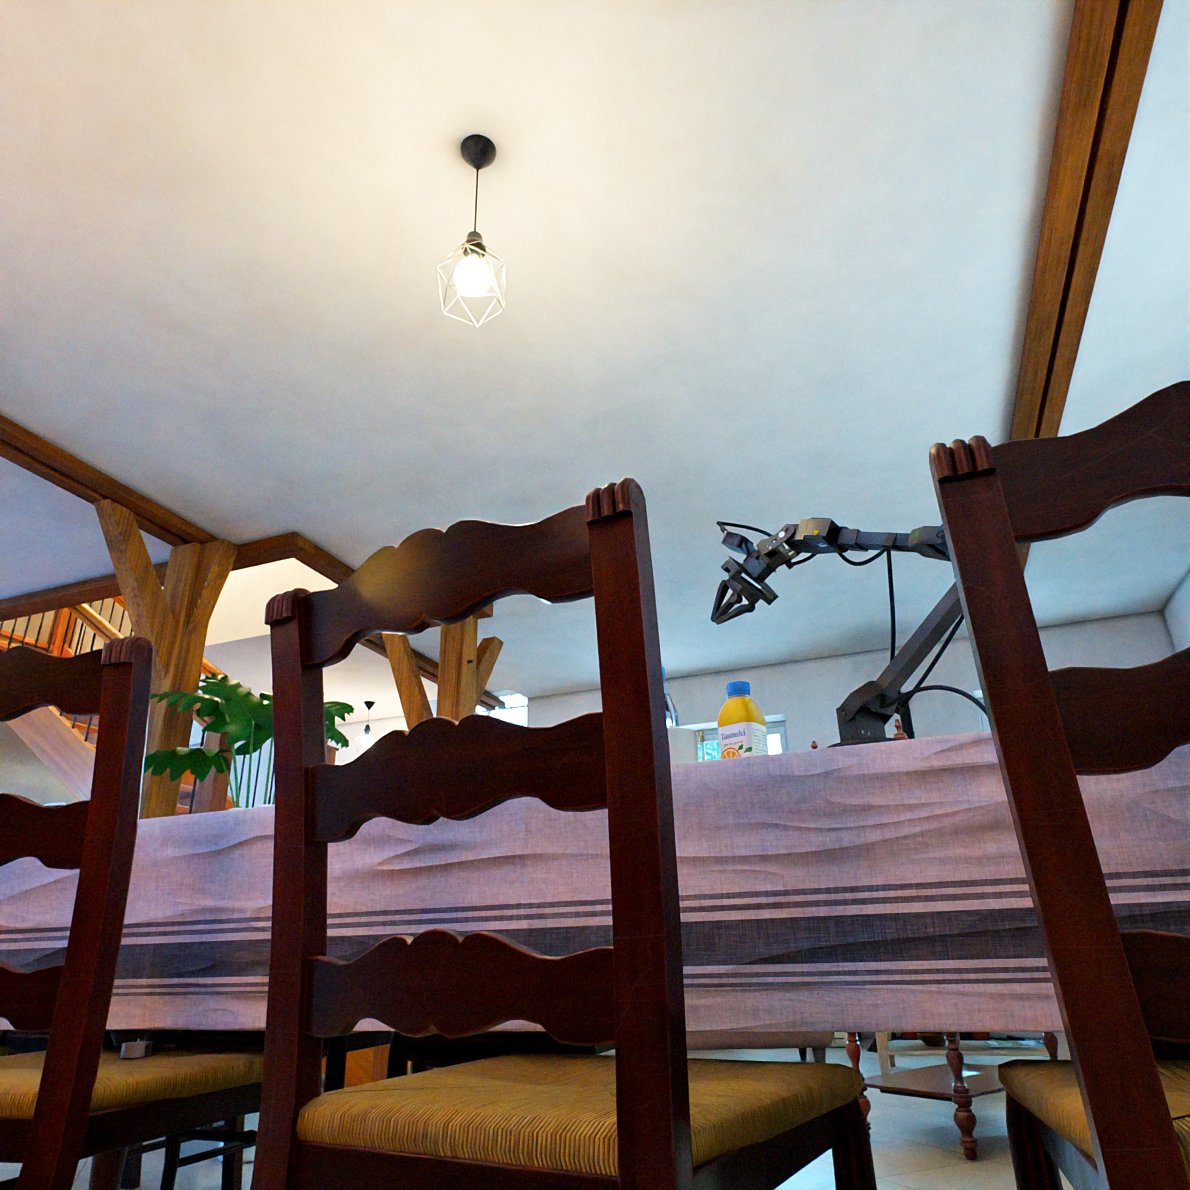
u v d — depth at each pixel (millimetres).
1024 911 846
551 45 2114
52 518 4260
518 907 1039
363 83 2193
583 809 667
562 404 3492
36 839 973
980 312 3051
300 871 803
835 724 6414
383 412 3510
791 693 6625
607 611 685
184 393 3358
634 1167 563
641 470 3986
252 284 2830
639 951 606
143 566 4078
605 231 2662
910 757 920
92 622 5115
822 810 940
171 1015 1167
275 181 2460
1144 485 606
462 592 759
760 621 5864
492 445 3757
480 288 2179
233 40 2082
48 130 2292
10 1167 2617
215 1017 1138
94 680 1010
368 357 3187
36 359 3149
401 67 2156
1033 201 2600
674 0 2023
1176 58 2190
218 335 3054
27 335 3028
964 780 896
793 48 2138
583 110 2279
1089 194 2513
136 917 1245
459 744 729
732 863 962
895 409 3588
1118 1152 511
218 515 4276
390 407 3479
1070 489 626
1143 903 814
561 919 1014
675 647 6317
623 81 2207
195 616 4251
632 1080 582
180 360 3175
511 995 644
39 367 3191
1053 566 5139
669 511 4364
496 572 745
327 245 2685
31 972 925
